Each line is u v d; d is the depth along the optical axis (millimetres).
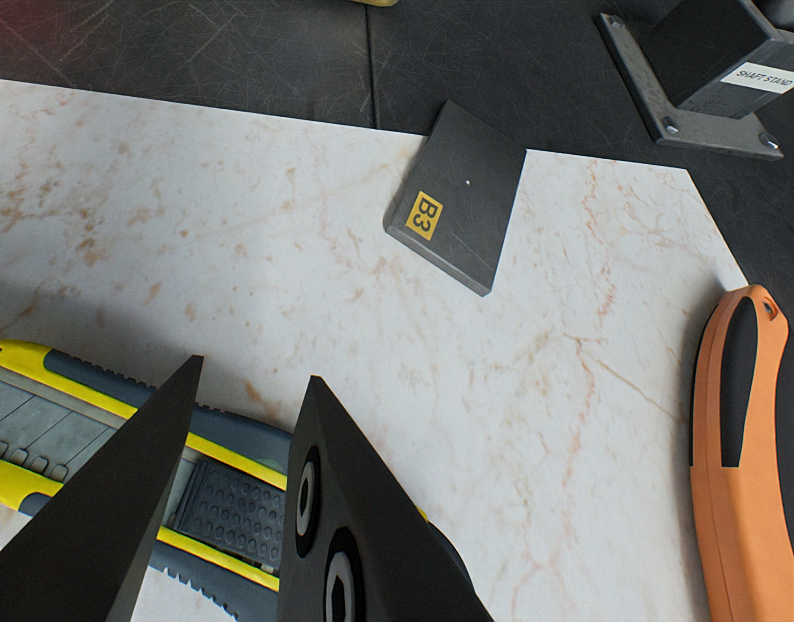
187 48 226
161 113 198
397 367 168
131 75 208
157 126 194
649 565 159
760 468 170
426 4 308
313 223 191
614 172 266
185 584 123
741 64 280
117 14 225
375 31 277
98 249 160
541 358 188
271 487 124
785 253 275
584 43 342
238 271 171
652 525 166
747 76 289
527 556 149
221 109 209
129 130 189
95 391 124
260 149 203
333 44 259
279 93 228
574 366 190
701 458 177
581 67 322
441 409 165
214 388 148
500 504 154
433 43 287
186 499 117
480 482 156
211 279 166
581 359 193
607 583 152
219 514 118
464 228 203
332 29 266
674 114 311
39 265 152
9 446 116
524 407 174
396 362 169
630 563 157
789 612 147
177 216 175
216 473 122
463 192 214
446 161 222
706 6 303
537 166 250
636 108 315
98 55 208
